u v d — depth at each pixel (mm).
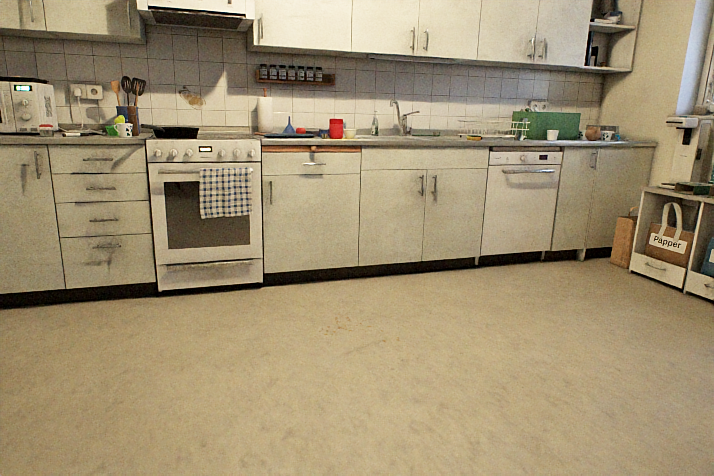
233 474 1459
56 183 2473
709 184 3056
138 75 2994
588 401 1884
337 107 3430
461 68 3655
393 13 3054
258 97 3132
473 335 2419
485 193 3308
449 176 3174
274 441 1609
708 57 3431
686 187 3143
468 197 3258
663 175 3613
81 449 1547
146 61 2989
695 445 1646
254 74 3204
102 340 2265
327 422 1714
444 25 3177
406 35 3114
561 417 1779
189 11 2545
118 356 2125
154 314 2562
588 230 3656
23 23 2474
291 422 1709
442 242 3278
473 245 3363
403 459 1542
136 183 2591
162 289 2763
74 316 2512
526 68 3817
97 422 1681
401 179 3072
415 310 2705
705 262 2985
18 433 1614
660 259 3260
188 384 1925
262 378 1982
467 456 1563
